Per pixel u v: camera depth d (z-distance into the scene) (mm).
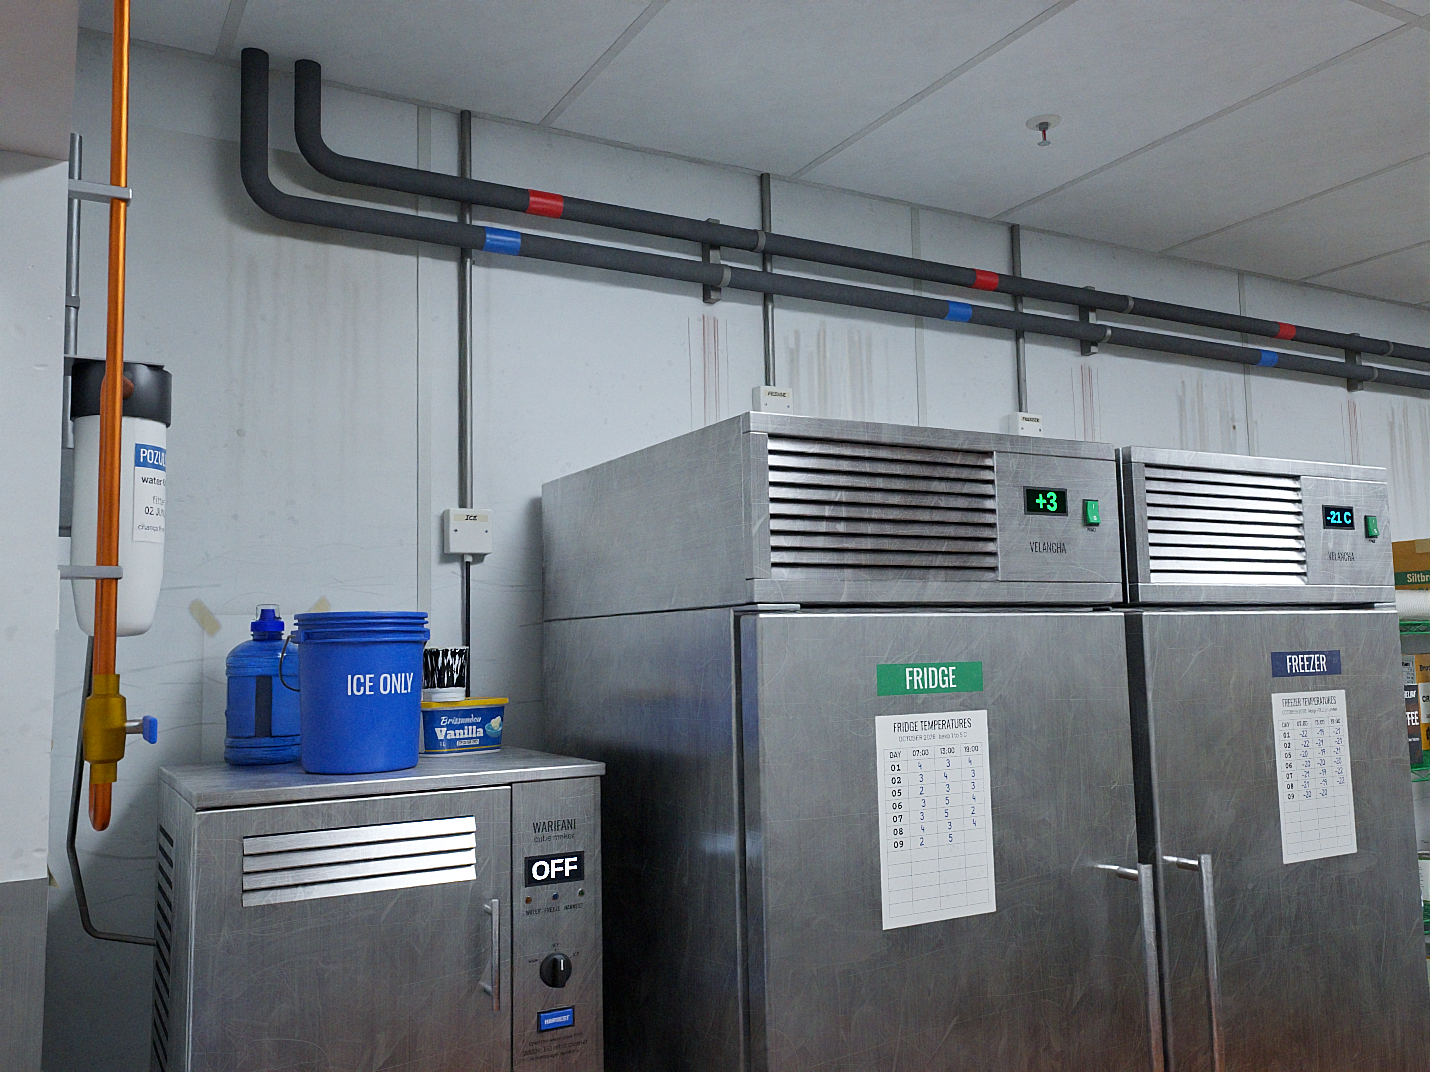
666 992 1833
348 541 2200
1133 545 2030
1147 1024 1858
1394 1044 2223
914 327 2915
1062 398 3141
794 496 1696
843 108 2402
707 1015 1721
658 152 2588
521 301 2413
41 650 988
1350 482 2332
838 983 1643
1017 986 1798
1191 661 2054
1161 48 2192
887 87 2316
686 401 2580
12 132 976
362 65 2188
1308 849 2157
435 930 1683
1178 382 3371
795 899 1622
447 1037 1678
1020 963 1805
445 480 2301
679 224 2514
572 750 2178
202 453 2091
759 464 1666
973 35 2127
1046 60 2225
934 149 2611
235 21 2028
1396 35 2167
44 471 1002
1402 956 2260
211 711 2060
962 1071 1733
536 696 2350
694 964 1759
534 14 2025
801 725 1653
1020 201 2932
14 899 962
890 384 2862
